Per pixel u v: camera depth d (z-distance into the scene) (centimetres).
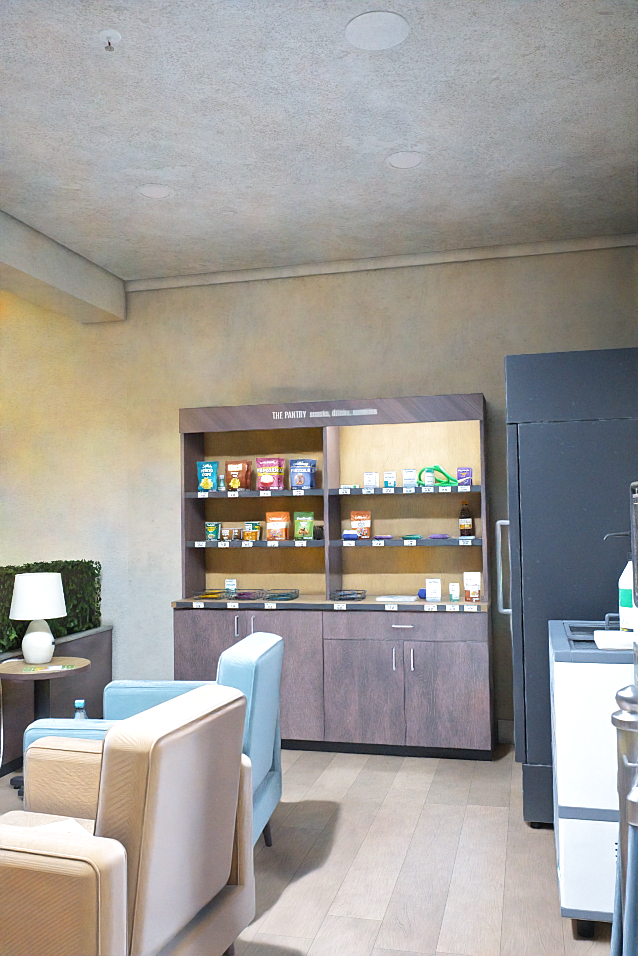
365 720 421.5
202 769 188.3
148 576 502.4
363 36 253.3
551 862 293.9
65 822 220.1
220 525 481.1
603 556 320.3
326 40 256.3
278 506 481.6
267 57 265.3
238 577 486.1
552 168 355.0
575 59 269.5
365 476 444.3
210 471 467.3
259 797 280.8
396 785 379.7
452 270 463.2
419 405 430.9
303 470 453.3
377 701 420.3
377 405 436.5
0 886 162.5
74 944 156.4
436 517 458.5
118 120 305.7
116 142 323.6
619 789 124.9
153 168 348.3
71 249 451.4
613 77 281.1
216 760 195.1
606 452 321.4
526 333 451.8
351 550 469.8
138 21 244.9
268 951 237.1
